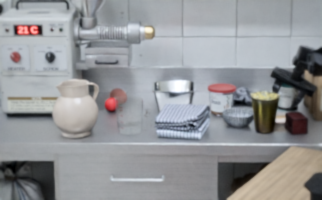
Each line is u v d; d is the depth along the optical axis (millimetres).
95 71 2780
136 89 2792
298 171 1908
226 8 2711
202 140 2237
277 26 2721
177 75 2769
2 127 2382
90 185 2288
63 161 2270
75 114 2222
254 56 2756
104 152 2229
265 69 2747
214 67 2754
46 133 2317
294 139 2238
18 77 2447
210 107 2585
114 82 2789
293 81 2332
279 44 2739
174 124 2244
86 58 2447
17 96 2466
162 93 2478
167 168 2260
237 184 2575
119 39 2505
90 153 2232
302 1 2691
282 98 2528
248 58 2759
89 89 2801
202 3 2711
